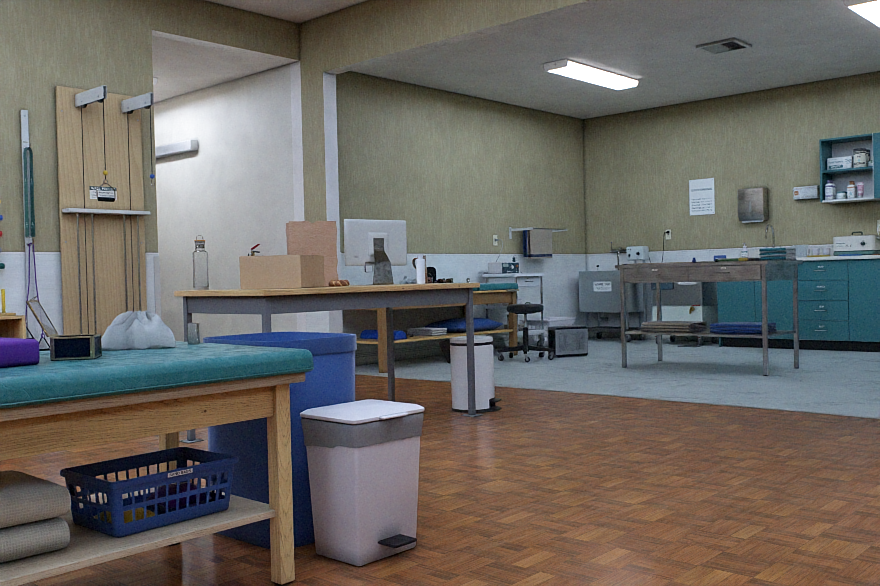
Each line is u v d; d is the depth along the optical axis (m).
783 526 2.731
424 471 3.623
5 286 5.807
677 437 4.228
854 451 3.812
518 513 2.952
